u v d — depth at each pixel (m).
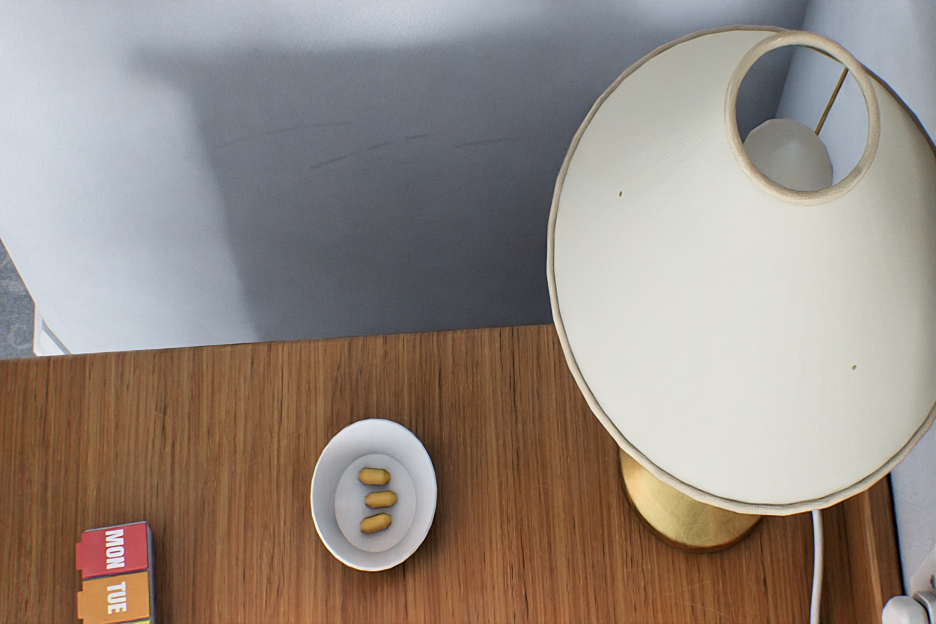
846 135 1.151
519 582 1.105
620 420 0.847
